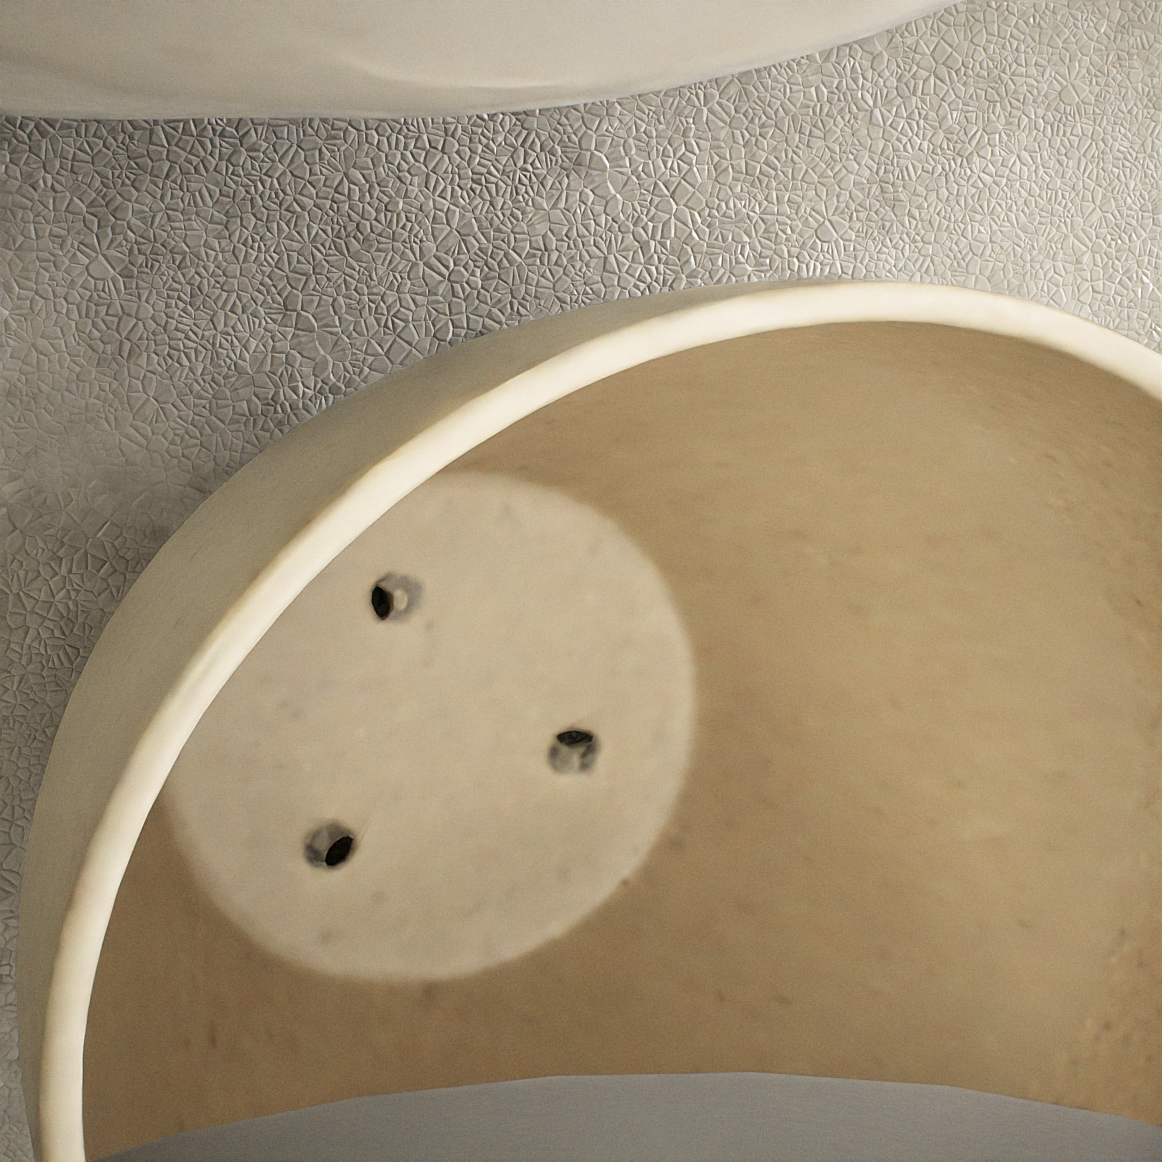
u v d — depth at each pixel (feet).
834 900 0.685
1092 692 0.618
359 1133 0.214
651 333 0.434
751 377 0.578
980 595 0.629
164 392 0.640
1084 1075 0.619
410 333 0.665
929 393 0.557
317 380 0.657
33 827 0.486
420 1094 0.230
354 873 0.684
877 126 0.709
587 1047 0.688
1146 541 0.567
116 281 0.627
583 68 0.277
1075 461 0.556
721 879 0.706
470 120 0.656
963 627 0.641
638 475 0.659
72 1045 0.423
